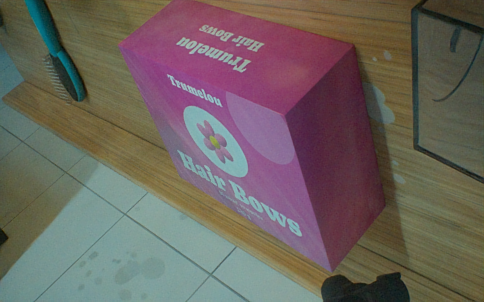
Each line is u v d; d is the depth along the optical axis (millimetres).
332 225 451
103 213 823
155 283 680
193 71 447
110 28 722
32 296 752
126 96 831
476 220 423
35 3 831
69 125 1021
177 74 461
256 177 467
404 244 516
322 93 396
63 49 912
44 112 1102
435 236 473
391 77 399
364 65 412
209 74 437
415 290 515
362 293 223
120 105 876
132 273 708
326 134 413
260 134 417
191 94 464
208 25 489
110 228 791
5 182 1005
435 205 448
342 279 273
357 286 264
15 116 1195
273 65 419
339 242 464
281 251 611
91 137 957
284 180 433
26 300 751
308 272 576
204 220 696
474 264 457
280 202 462
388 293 224
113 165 868
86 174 918
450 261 479
